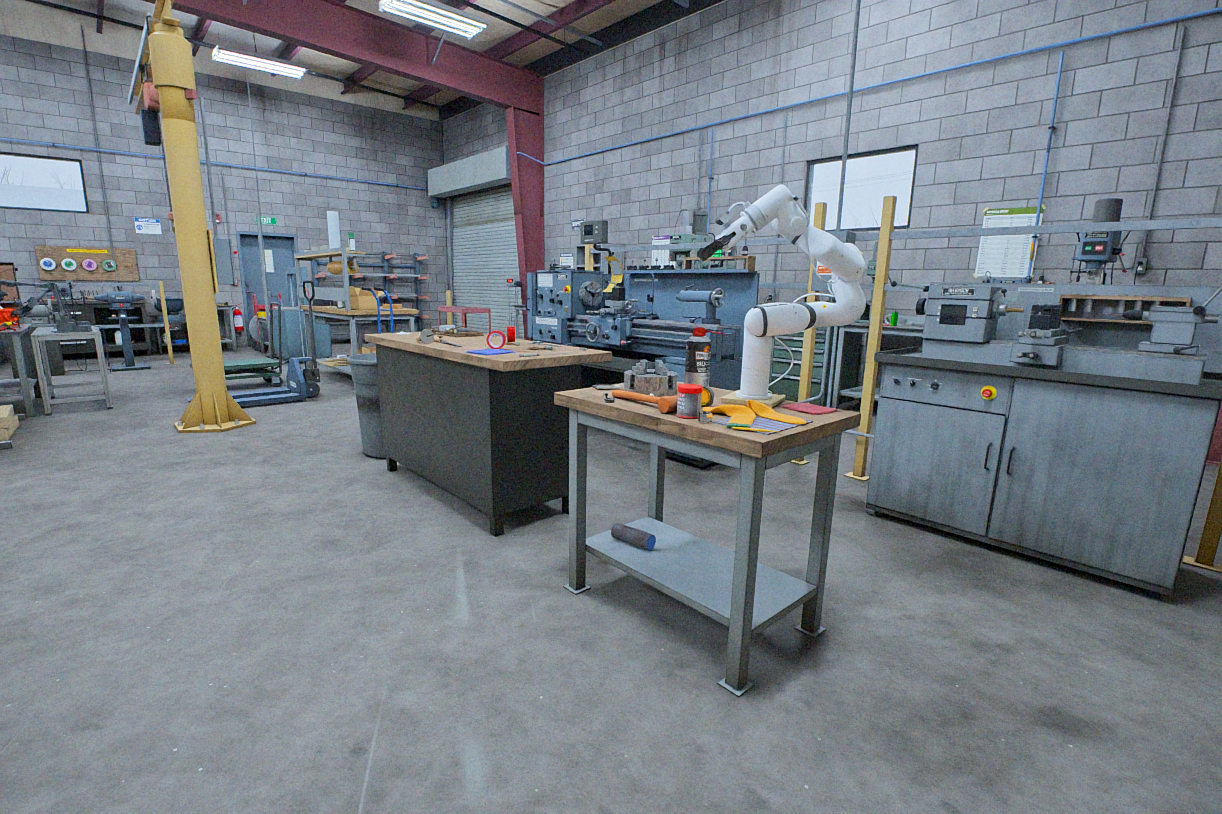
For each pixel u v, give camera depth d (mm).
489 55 9335
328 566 2443
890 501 2983
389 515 2998
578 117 9191
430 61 8493
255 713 1593
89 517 2884
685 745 1515
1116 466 2275
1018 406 2503
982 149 5206
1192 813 1306
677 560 2149
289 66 8677
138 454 3956
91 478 3456
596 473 3735
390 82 10894
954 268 5514
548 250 10221
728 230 1680
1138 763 1454
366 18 7811
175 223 4384
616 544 2275
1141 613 2159
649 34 7894
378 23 7924
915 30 5473
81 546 2566
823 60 6178
